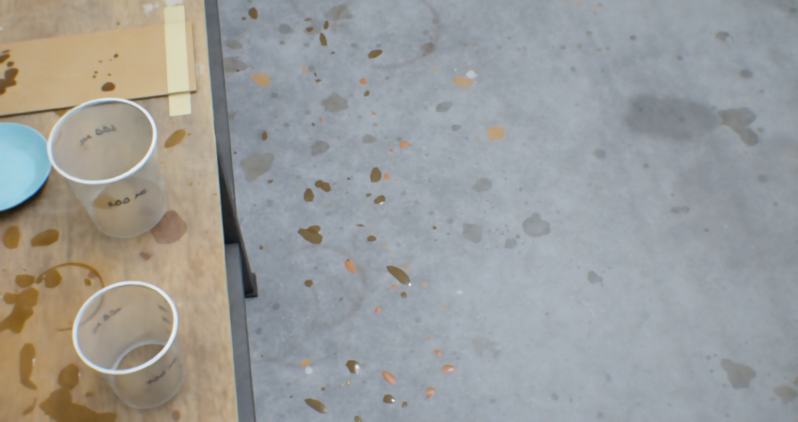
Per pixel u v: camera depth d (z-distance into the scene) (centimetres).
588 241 216.4
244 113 235.7
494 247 215.9
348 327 206.1
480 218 219.8
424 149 229.7
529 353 202.7
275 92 238.9
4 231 112.6
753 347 203.0
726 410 196.0
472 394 198.2
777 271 212.1
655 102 236.3
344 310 208.2
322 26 249.9
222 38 248.1
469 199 222.4
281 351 203.4
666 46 245.4
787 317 206.4
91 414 101.0
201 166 117.1
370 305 208.8
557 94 237.8
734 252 214.7
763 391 198.0
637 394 197.9
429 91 238.7
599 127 232.6
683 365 201.0
